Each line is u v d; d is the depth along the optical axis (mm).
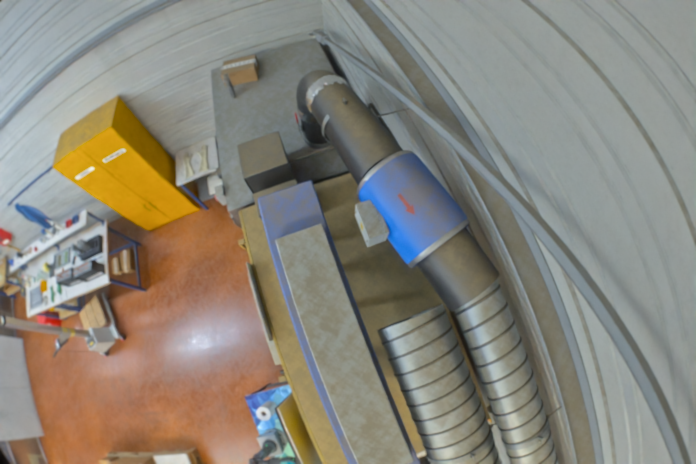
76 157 1837
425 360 937
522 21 534
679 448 180
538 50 543
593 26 360
